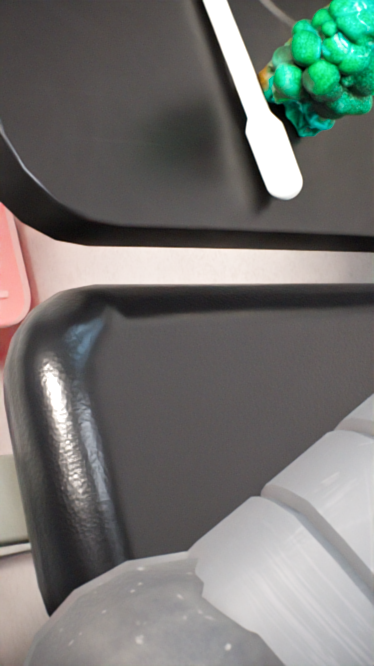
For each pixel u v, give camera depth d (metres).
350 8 0.316
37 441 0.301
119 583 0.099
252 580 0.094
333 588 0.093
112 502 0.296
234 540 0.099
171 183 0.323
